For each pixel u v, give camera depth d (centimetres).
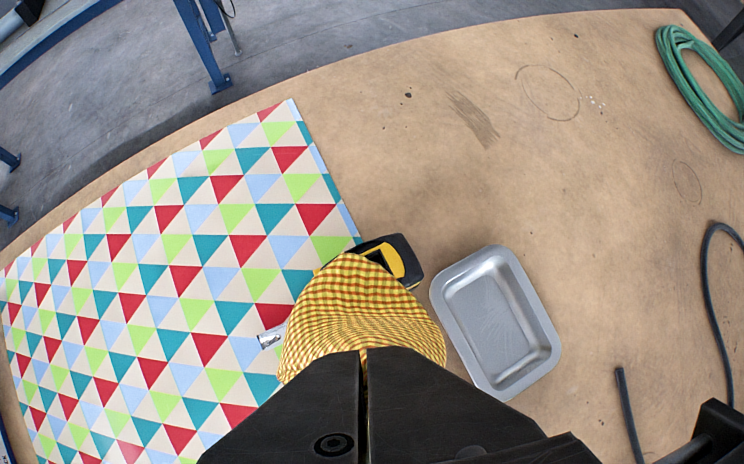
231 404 29.2
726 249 34.3
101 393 28.5
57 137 142.2
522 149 36.6
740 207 36.3
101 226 33.4
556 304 32.2
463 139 36.7
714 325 30.6
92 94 149.4
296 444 6.6
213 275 32.3
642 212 35.2
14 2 117.6
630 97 40.1
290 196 34.5
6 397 27.1
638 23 46.2
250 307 31.6
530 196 35.1
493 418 6.7
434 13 163.0
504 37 41.6
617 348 31.0
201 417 28.7
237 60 152.0
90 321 30.5
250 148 35.8
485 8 166.5
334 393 8.9
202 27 134.3
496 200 34.9
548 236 34.0
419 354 10.9
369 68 39.1
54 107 148.4
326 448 6.4
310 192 34.6
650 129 38.7
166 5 168.3
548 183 35.6
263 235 33.4
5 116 149.3
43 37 69.4
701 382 29.5
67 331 30.0
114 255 32.5
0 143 143.2
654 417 28.7
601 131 38.0
